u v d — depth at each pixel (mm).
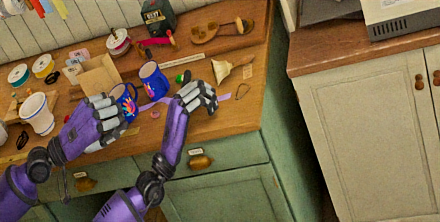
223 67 2268
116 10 2755
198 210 2492
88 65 2456
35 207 2654
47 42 2939
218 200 2434
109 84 2416
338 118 2315
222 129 2159
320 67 2163
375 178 2466
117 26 2807
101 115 2159
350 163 2442
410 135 2303
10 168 2217
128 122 2375
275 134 2321
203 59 2436
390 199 2521
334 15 2154
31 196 2213
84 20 2823
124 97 2332
